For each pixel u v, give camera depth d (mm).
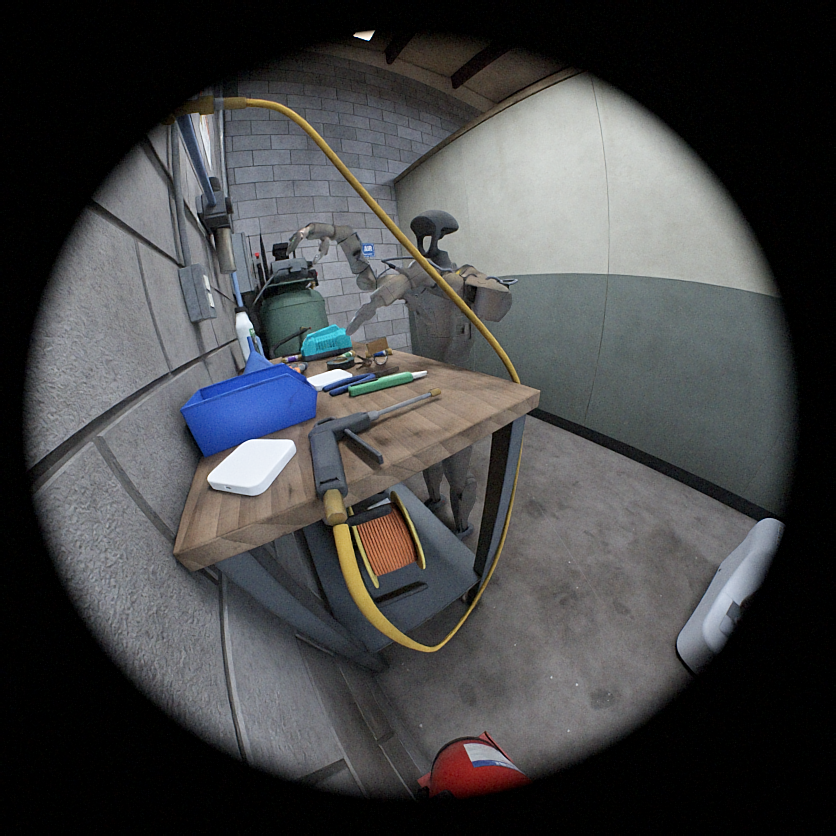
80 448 77
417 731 385
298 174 1724
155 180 174
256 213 1706
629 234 877
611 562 774
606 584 698
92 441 90
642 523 888
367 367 554
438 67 1531
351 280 2548
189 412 235
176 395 246
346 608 545
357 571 144
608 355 1288
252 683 122
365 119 1706
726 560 483
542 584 781
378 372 478
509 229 1509
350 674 376
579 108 637
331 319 2603
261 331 2221
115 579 68
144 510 125
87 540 60
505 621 682
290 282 1546
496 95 2066
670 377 979
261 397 285
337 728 170
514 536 1019
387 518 563
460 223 1851
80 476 70
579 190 968
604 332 1260
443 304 610
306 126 197
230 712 78
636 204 758
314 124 1501
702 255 604
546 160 1007
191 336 346
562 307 1447
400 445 255
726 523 669
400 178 2146
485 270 1871
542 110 795
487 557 544
